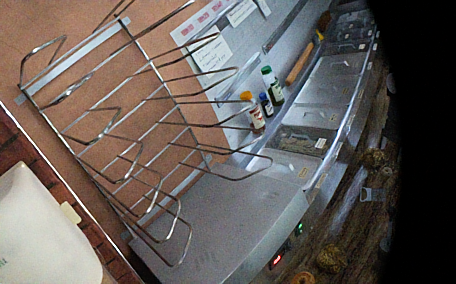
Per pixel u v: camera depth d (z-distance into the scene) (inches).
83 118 33.69
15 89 32.52
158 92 33.68
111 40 32.07
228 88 33.07
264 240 19.25
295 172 22.94
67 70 32.49
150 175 35.71
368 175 15.83
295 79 32.48
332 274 14.51
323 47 30.17
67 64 31.68
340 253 14.54
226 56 32.44
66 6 30.93
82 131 33.98
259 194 23.84
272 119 32.26
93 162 34.79
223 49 32.38
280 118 31.94
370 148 16.31
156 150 35.12
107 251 20.07
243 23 32.29
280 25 32.04
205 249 24.94
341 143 18.06
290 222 18.78
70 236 12.57
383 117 15.90
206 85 33.86
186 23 32.00
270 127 32.04
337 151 18.19
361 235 13.33
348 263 13.25
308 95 28.31
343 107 19.56
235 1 31.09
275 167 26.96
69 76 32.64
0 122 17.77
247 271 19.30
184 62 33.12
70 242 12.24
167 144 35.08
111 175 35.29
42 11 30.89
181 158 35.63
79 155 32.97
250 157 32.59
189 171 36.11
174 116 34.43
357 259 12.35
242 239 21.58
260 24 32.41
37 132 33.64
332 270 14.50
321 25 30.69
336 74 23.67
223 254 22.29
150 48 32.52
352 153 18.35
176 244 29.32
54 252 11.38
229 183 29.79
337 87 22.40
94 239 19.64
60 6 30.89
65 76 32.61
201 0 31.42
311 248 19.45
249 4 31.22
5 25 30.96
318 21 31.55
